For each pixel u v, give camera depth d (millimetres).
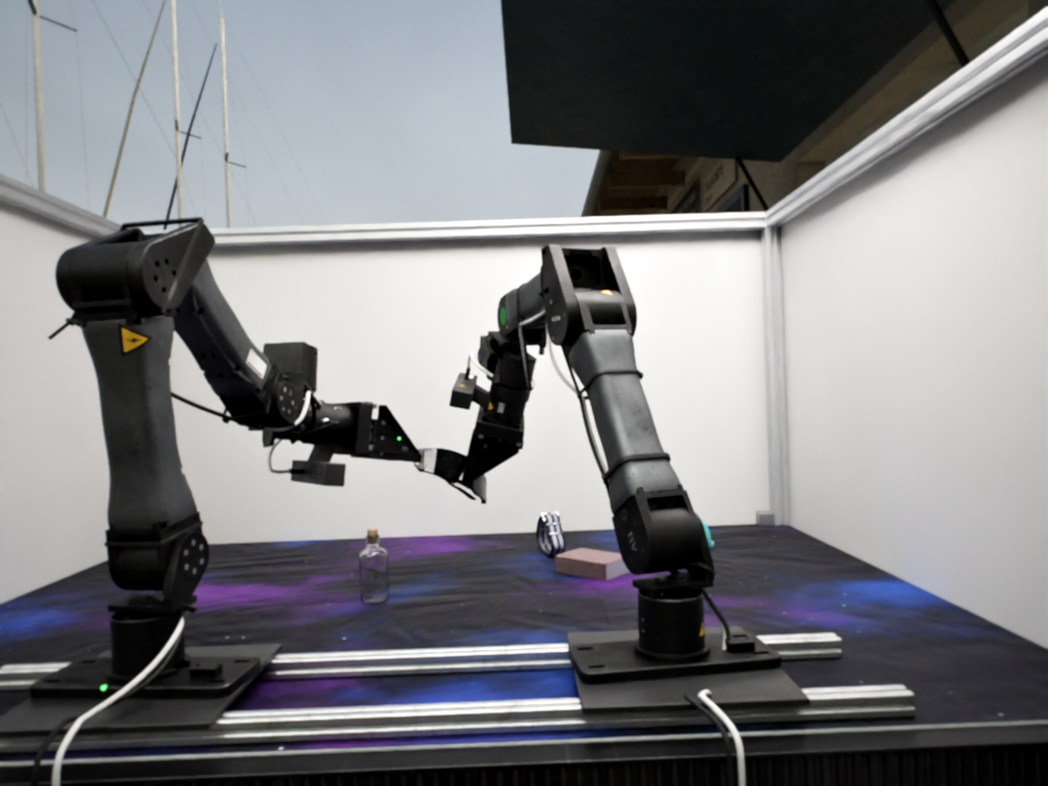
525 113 2709
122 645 655
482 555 1295
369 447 978
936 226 932
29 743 606
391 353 1488
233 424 1484
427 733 610
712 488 1499
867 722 610
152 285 642
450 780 571
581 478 1495
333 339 1486
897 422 1043
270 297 1483
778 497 1470
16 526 1118
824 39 2021
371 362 1487
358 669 747
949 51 2042
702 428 1498
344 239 1456
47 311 1210
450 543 1410
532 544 1375
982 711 623
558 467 1494
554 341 825
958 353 895
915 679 695
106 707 595
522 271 1490
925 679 694
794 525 1447
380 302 1487
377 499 1489
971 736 587
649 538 670
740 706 599
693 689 625
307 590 1097
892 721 611
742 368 1498
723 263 1496
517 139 2993
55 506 1213
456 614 951
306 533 1487
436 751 592
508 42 2168
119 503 668
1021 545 794
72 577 1233
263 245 1483
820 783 576
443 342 1489
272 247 1483
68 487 1250
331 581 1146
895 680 694
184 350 1481
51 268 1224
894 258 1037
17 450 1126
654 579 702
